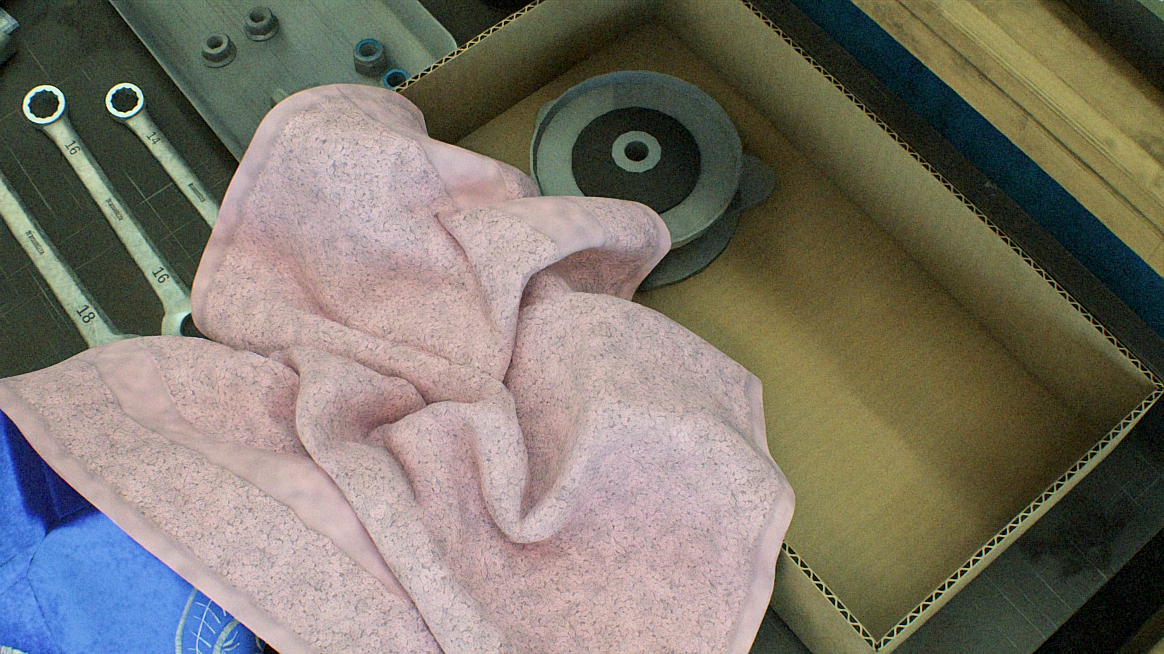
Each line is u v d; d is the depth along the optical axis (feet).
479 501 1.993
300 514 1.851
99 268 2.381
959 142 2.417
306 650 1.792
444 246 2.092
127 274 2.375
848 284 2.335
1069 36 1.485
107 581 1.809
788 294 2.327
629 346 1.973
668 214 2.270
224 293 2.210
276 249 2.210
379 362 2.061
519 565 1.973
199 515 1.845
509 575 1.963
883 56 2.454
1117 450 2.202
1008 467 2.176
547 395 2.009
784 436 2.206
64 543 1.807
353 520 1.857
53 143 2.509
